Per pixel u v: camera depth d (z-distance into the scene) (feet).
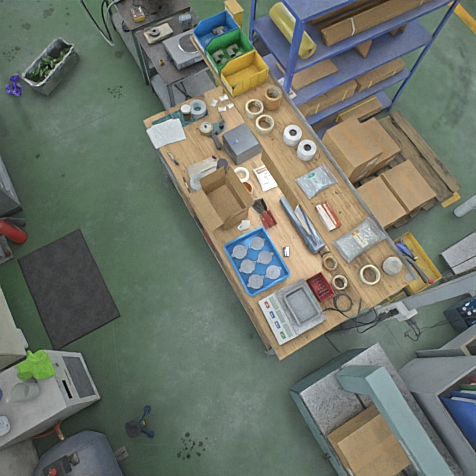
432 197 11.007
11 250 11.422
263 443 10.062
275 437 10.117
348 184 7.118
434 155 12.385
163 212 11.970
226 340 10.840
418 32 10.449
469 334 9.619
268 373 10.609
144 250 11.569
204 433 10.086
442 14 14.966
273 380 10.557
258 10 14.675
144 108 13.121
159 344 10.744
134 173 12.350
